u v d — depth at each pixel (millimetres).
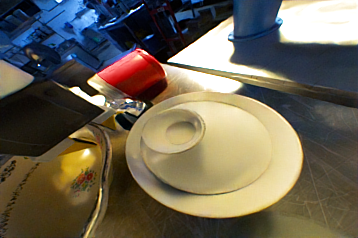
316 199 74
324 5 255
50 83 71
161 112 56
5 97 59
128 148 81
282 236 71
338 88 156
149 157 64
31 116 61
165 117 58
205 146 50
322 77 172
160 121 58
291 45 229
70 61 1073
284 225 73
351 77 157
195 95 86
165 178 58
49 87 71
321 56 191
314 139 90
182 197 55
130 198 122
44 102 65
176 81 209
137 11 1478
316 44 208
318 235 66
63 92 78
